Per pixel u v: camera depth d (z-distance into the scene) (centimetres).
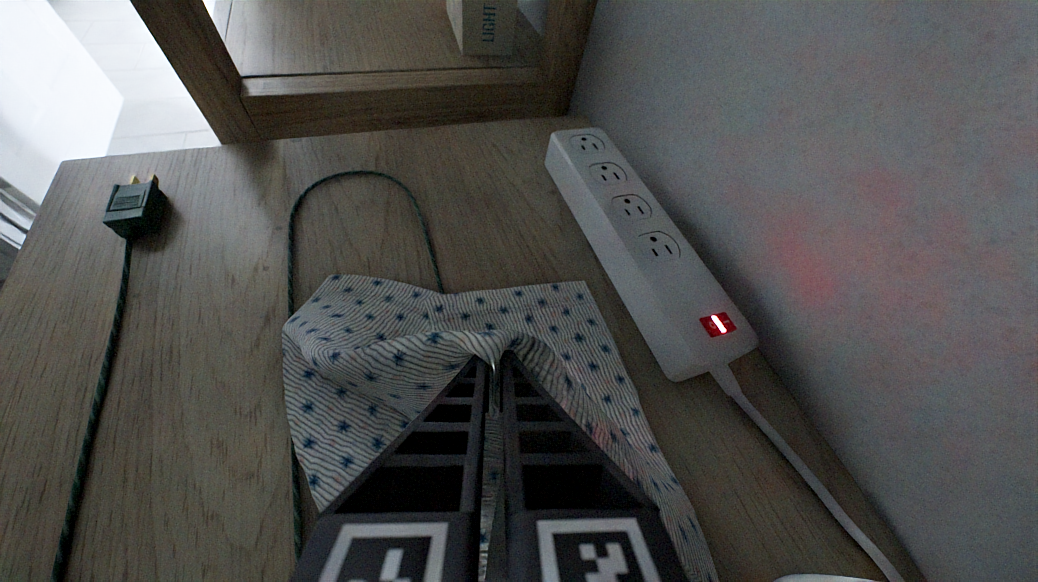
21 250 23.4
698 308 23.7
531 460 7.6
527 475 7.5
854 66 18.3
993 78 14.2
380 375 14.7
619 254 26.5
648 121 33.2
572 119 41.0
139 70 179.0
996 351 15.7
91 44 186.4
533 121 39.7
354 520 6.0
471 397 10.0
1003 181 14.5
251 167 30.3
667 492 15.7
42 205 25.5
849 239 20.2
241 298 23.6
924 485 19.2
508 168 34.6
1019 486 15.9
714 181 27.9
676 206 32.2
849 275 20.6
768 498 21.0
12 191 104.1
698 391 24.3
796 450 22.9
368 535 5.7
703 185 28.9
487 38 41.3
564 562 5.4
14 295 21.7
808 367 24.0
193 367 20.8
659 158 32.9
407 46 41.4
